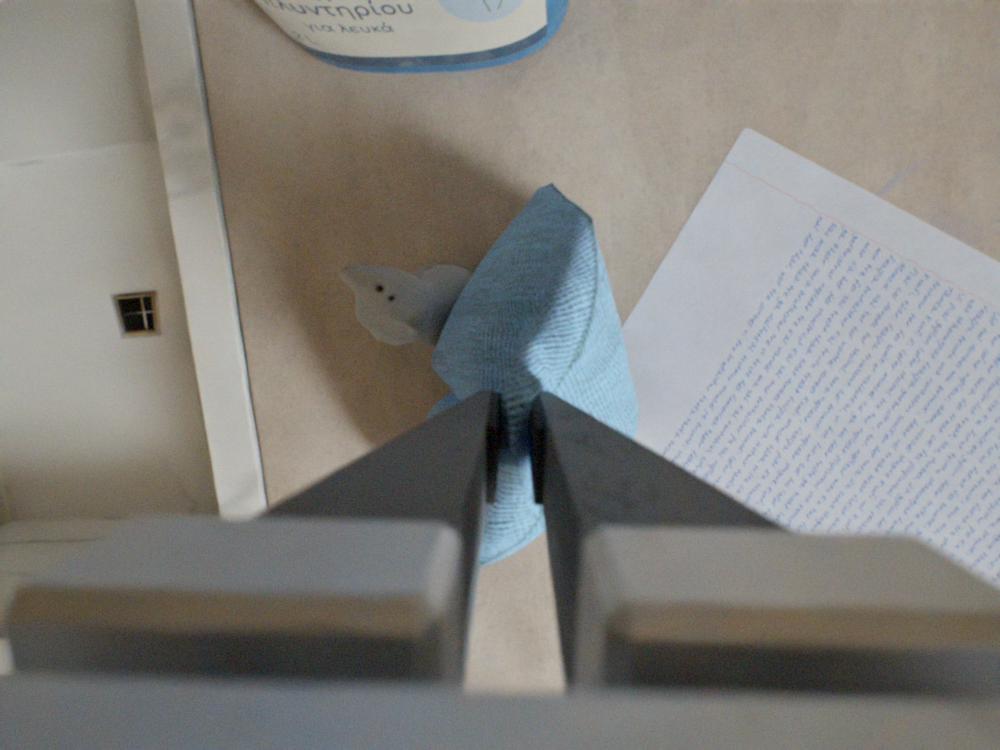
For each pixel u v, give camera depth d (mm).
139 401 543
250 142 274
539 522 120
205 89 279
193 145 279
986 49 220
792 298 248
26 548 514
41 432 567
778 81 234
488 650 305
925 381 243
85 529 554
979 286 235
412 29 211
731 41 234
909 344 242
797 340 250
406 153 263
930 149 229
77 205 515
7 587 435
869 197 235
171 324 522
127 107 417
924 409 245
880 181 234
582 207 255
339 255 278
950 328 239
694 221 248
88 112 421
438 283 221
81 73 361
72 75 363
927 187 232
